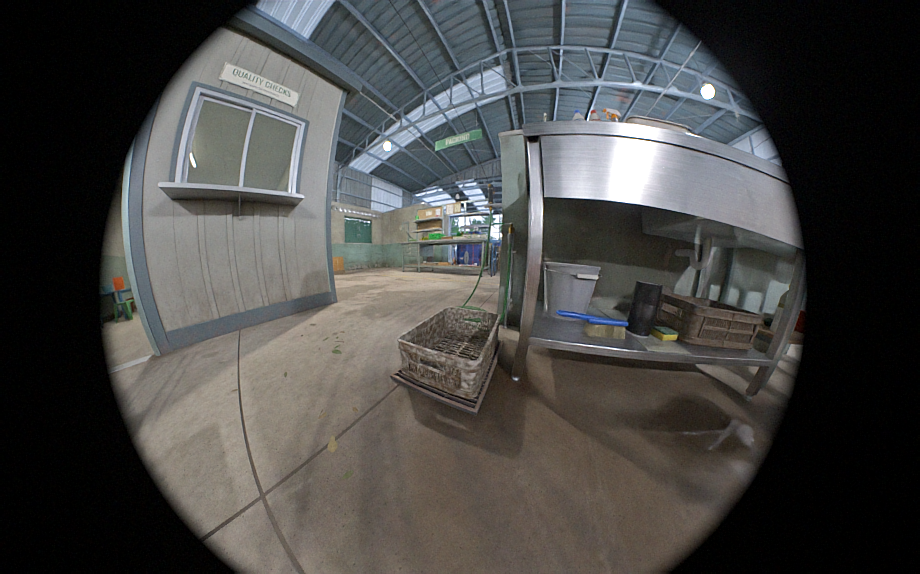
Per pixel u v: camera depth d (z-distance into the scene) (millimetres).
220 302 533
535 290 432
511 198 844
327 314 1108
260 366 429
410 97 2618
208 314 459
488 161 6118
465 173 6716
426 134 4155
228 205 488
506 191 846
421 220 4415
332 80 711
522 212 837
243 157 470
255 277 752
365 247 6053
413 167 5933
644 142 183
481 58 1706
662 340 322
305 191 972
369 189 5746
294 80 468
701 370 284
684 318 284
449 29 1063
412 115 3237
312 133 832
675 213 267
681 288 467
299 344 655
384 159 4944
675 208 190
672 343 293
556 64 1448
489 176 6232
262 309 809
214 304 494
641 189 228
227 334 562
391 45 1226
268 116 481
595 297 743
